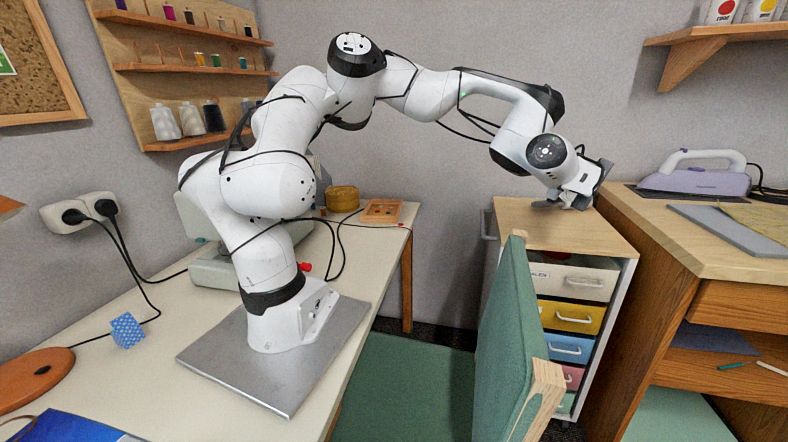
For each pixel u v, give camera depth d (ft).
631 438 3.522
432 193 4.450
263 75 3.913
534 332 1.370
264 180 1.433
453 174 4.250
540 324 1.433
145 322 2.279
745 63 3.010
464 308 5.179
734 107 3.174
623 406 2.937
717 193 3.056
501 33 3.425
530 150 1.849
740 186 2.980
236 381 1.746
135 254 2.725
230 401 1.679
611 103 3.436
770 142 3.217
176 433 1.527
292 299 1.908
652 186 3.281
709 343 3.052
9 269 1.957
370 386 2.691
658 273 2.582
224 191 1.518
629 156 3.609
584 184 2.083
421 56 3.731
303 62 4.130
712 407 3.930
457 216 4.501
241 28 3.683
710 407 3.818
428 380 2.704
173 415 1.614
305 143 1.836
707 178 3.064
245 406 1.649
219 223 1.648
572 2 3.156
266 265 1.722
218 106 3.132
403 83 2.094
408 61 2.107
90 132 2.327
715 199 3.054
